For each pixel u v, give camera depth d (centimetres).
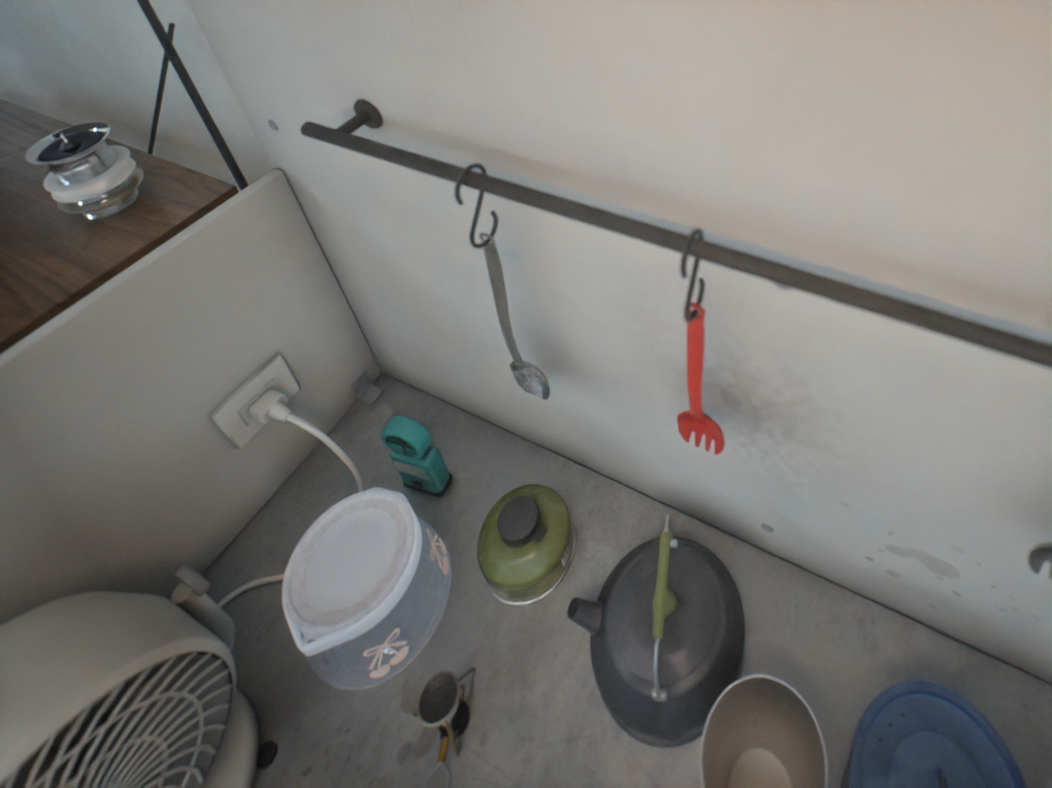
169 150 74.0
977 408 40.3
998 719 52.0
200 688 44.0
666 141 39.3
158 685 48.9
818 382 45.5
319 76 51.1
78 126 58.2
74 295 51.1
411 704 53.7
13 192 61.6
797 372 45.9
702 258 37.4
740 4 32.2
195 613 49.2
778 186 37.5
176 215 58.3
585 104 40.5
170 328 54.8
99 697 38.0
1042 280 33.5
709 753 44.6
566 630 57.6
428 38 43.3
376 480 68.9
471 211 52.3
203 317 57.3
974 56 28.8
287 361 66.4
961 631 55.4
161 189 61.5
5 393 45.1
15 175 63.8
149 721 48.3
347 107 51.8
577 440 66.9
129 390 52.7
